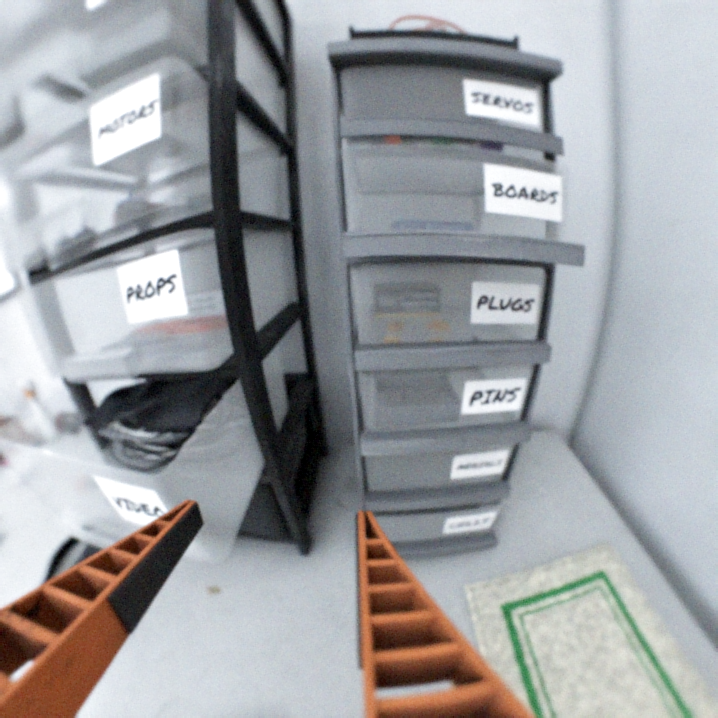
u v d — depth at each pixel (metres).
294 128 0.341
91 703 0.127
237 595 0.294
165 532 0.064
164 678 0.172
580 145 0.354
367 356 0.244
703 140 0.181
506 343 0.245
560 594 0.251
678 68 0.171
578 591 0.246
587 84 0.294
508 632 0.226
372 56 0.143
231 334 0.224
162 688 0.162
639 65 0.222
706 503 0.220
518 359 0.241
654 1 0.153
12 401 0.780
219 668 0.197
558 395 0.584
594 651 0.173
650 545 0.304
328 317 0.543
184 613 0.253
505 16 0.259
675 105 0.198
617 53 0.247
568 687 0.151
